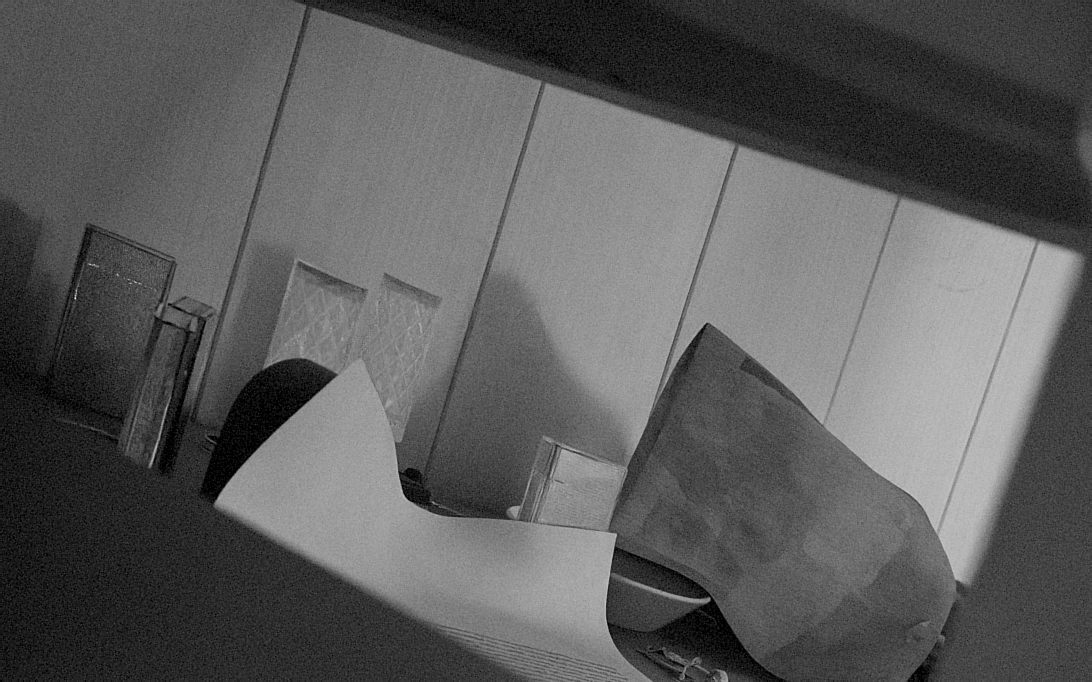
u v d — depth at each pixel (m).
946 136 0.306
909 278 1.130
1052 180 0.285
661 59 0.377
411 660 0.222
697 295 1.030
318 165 0.864
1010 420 1.230
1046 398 0.136
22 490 0.219
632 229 0.989
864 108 0.324
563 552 0.748
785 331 1.080
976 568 0.138
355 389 0.624
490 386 0.963
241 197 0.846
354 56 0.859
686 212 1.008
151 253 0.760
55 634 0.174
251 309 0.866
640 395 1.027
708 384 0.907
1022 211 0.293
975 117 0.213
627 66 0.387
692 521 0.892
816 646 0.858
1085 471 0.131
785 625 0.870
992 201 0.298
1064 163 0.217
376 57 0.866
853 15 0.204
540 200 0.947
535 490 0.739
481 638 0.676
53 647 0.170
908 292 1.133
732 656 0.869
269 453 0.607
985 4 0.199
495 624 0.710
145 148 0.811
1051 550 0.133
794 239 1.062
